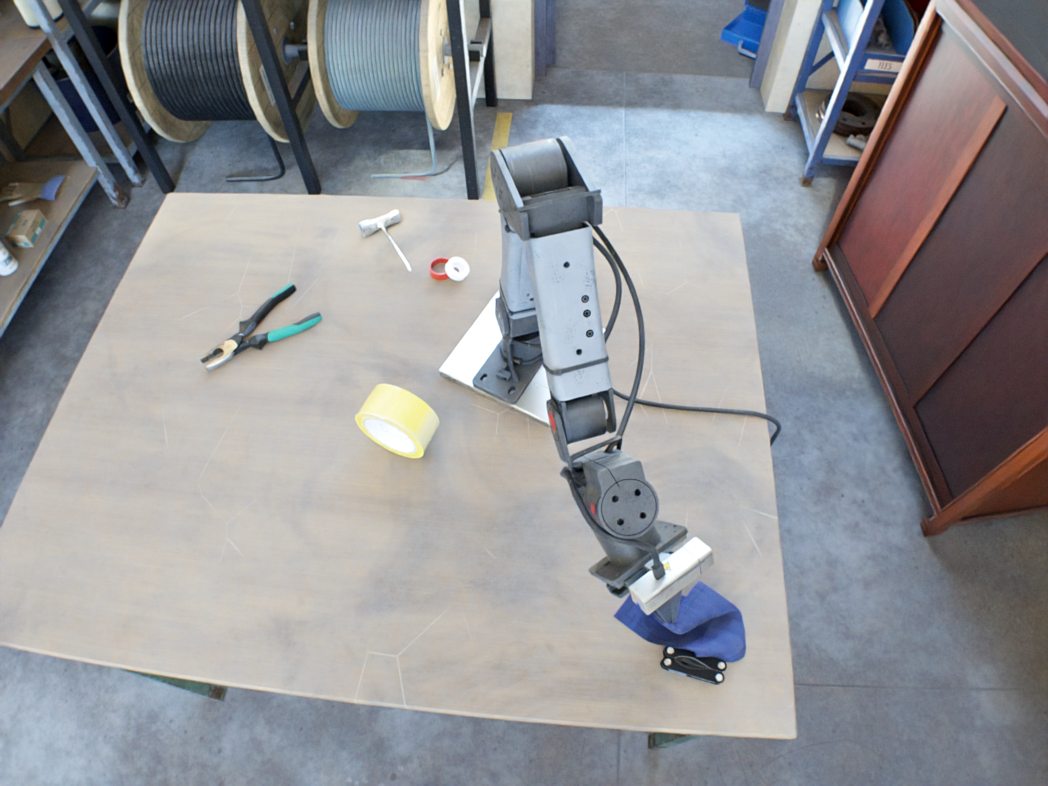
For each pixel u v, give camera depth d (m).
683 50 2.826
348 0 1.997
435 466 0.925
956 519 1.519
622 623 0.803
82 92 2.094
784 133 2.505
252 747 1.421
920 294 1.599
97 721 1.447
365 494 0.905
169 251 1.167
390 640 0.800
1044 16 1.230
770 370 1.921
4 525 0.888
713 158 2.429
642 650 0.786
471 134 2.092
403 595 0.830
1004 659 1.461
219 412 0.981
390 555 0.858
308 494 0.907
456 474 0.918
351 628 0.809
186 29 1.989
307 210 1.210
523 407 0.955
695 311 1.058
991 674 1.445
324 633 0.806
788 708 0.743
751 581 0.825
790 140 2.481
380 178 2.416
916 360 1.642
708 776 1.368
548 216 0.611
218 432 0.963
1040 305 1.208
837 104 2.050
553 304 0.637
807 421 1.827
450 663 0.784
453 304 1.079
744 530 0.862
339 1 1.997
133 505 0.903
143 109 2.082
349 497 0.903
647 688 0.762
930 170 1.503
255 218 1.204
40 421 1.896
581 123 2.557
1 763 1.390
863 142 2.224
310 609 0.822
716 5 3.040
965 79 1.338
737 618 0.796
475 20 2.383
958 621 1.516
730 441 0.932
